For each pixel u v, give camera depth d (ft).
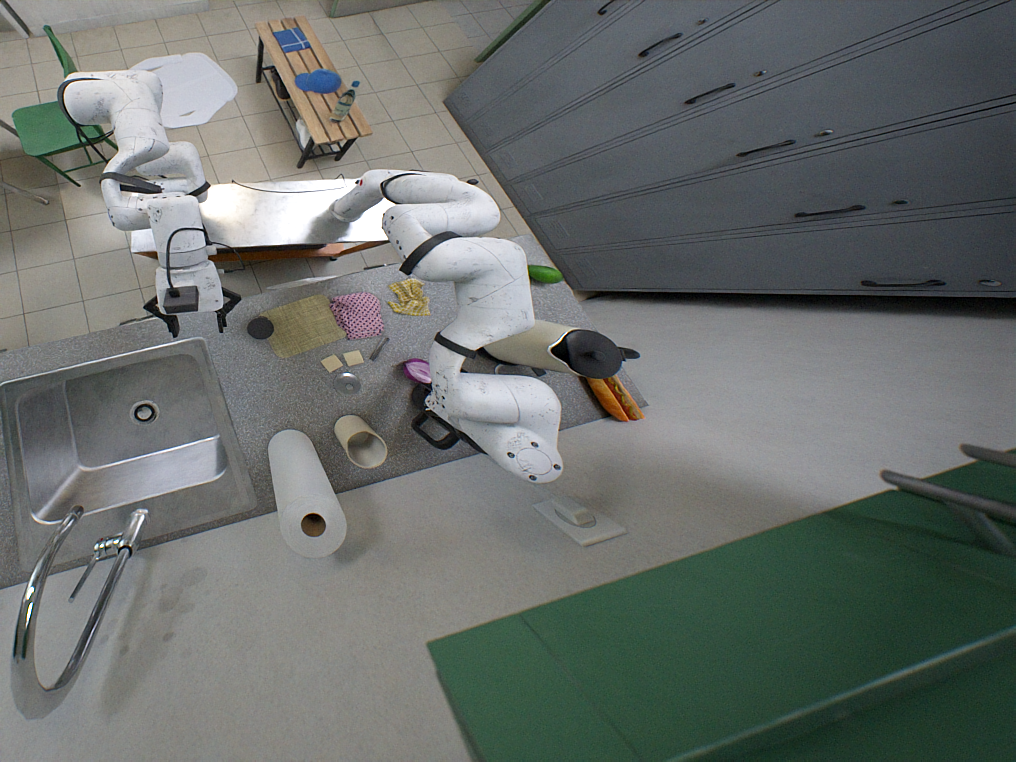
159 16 7.521
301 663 1.332
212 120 6.700
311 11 7.716
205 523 2.198
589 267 5.222
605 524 1.600
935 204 2.556
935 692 0.479
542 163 5.346
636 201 4.344
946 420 1.782
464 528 1.780
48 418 2.649
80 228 5.919
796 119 3.001
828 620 0.564
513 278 1.277
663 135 3.875
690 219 3.910
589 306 5.266
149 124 1.570
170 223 1.336
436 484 2.148
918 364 2.263
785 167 3.149
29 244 5.812
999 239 2.388
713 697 0.508
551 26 4.556
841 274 3.065
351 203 2.918
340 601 1.541
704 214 3.783
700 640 0.575
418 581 1.553
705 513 1.572
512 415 1.251
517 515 1.787
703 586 0.651
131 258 5.752
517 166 5.783
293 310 2.648
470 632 0.660
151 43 7.342
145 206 1.506
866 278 2.950
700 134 3.594
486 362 2.544
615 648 0.589
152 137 1.563
